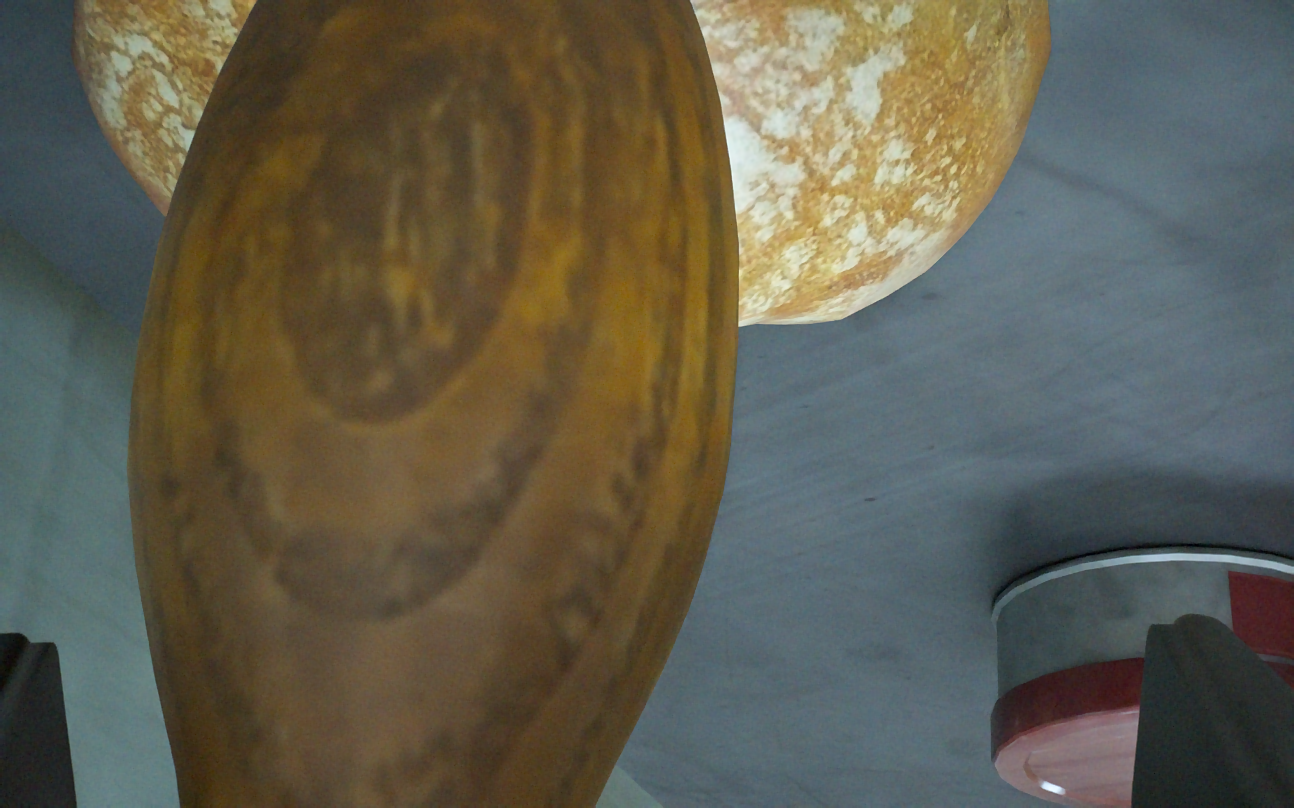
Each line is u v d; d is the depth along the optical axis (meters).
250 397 0.091
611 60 0.100
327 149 0.095
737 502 0.410
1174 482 0.395
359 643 0.087
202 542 0.090
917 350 0.356
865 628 0.464
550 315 0.092
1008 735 0.424
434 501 0.088
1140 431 0.378
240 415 0.091
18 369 0.467
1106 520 0.410
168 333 0.096
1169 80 0.288
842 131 0.218
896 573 0.437
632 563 0.092
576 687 0.090
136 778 0.490
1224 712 0.092
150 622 0.094
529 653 0.089
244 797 0.087
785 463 0.395
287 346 0.091
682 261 0.098
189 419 0.092
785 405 0.375
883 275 0.237
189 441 0.092
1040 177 0.310
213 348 0.093
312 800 0.086
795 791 0.565
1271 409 0.369
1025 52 0.234
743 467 0.397
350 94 0.097
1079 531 0.415
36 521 0.466
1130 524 0.412
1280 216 0.316
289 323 0.091
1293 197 0.311
